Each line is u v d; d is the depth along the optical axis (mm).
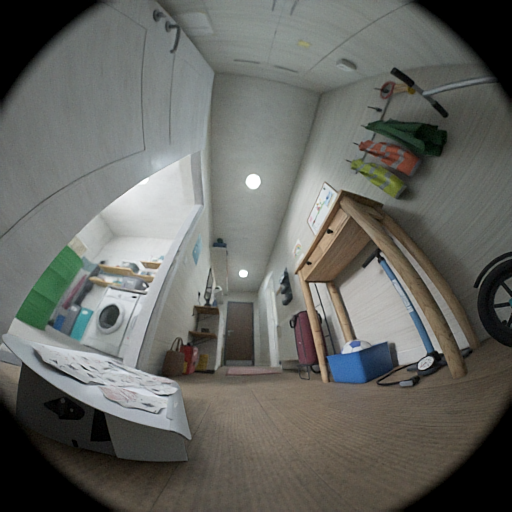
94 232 2245
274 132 1662
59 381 62
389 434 87
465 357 144
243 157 1927
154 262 2340
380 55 280
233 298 4927
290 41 427
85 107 150
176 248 1287
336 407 260
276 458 106
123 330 1212
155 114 445
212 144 1748
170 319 1088
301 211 1938
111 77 161
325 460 84
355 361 469
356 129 819
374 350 484
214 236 3123
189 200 2012
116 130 292
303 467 80
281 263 2704
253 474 75
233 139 1719
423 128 313
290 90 1235
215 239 3196
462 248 272
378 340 613
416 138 365
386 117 537
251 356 3657
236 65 857
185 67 443
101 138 250
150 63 248
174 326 1164
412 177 476
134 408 116
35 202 120
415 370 289
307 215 1745
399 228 519
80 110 141
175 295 1210
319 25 241
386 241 402
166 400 199
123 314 1313
